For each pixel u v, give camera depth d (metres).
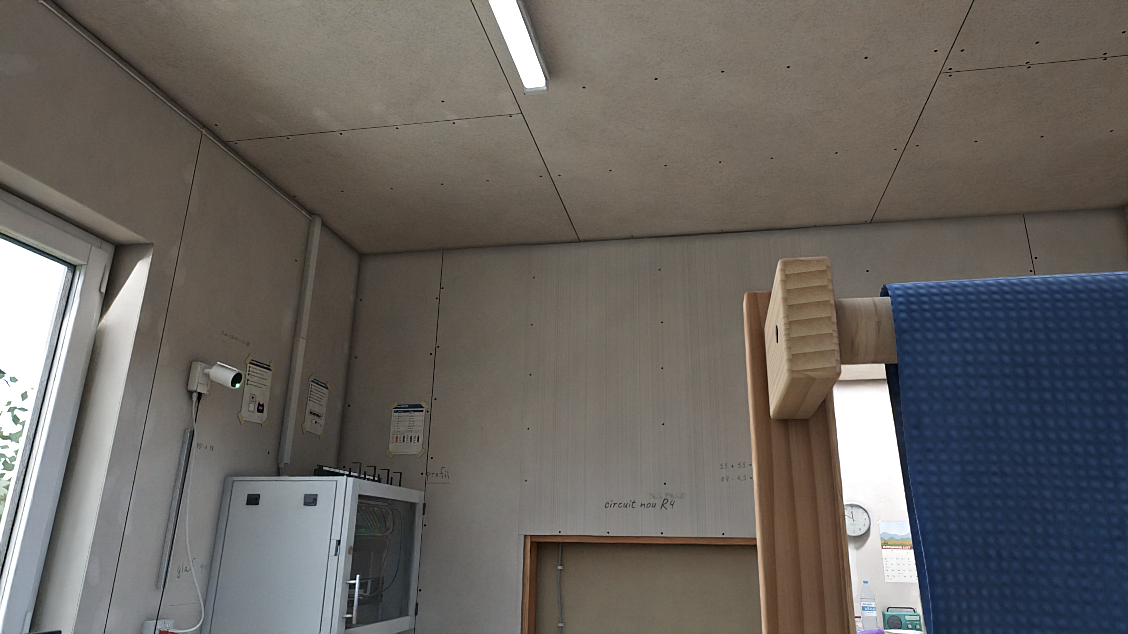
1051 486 0.230
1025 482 0.230
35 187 1.784
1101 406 0.233
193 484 2.221
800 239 2.992
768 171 2.564
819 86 2.089
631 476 2.828
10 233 1.802
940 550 0.224
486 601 2.788
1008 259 2.811
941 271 2.845
